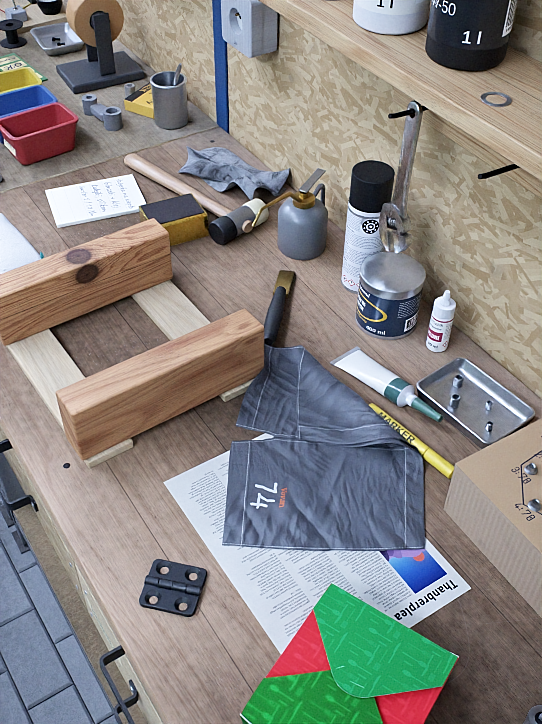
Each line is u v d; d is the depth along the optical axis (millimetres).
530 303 1042
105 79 1664
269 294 1227
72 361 1105
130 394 965
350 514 949
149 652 832
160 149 1511
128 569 899
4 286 1084
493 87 839
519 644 844
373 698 747
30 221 1348
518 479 886
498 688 811
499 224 1035
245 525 937
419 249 1195
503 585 891
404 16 905
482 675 820
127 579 890
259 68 1381
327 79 1230
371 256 1154
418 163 1124
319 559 910
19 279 1094
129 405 975
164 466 998
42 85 1547
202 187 1425
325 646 780
